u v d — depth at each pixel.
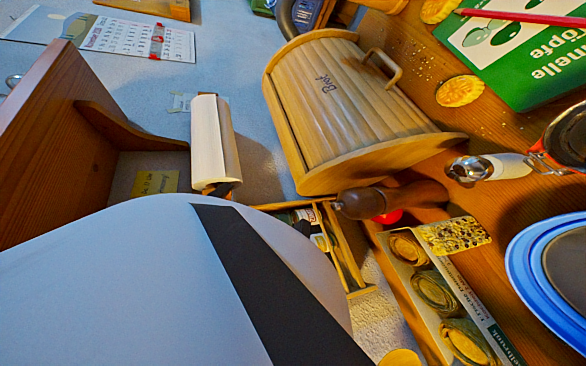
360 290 0.302
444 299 0.254
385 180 0.357
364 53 0.357
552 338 0.187
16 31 0.527
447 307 0.246
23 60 0.480
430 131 0.238
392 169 0.305
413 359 0.267
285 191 0.448
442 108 0.257
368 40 0.362
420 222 0.301
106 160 0.346
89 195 0.292
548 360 0.191
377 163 0.260
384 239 0.347
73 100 0.278
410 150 0.234
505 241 0.212
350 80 0.293
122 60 0.575
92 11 0.692
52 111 0.240
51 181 0.228
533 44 0.171
